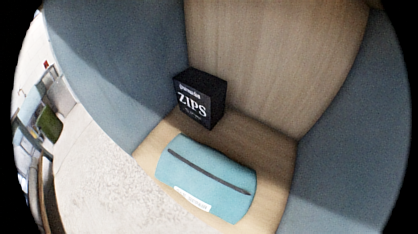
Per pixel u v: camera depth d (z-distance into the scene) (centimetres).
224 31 38.5
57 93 54.3
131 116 40.3
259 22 29.5
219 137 53.1
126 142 41.4
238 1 27.5
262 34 31.8
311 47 24.0
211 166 35.2
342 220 6.3
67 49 9.3
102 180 45.3
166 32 38.1
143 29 29.0
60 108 64.1
